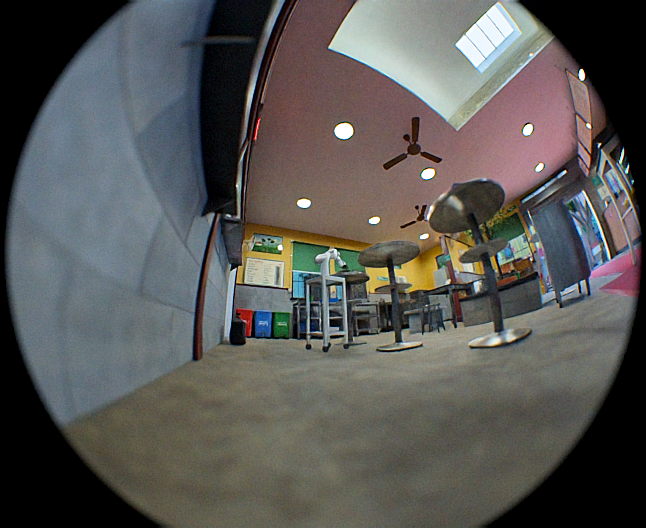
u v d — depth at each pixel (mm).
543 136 1291
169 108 290
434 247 6616
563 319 359
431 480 78
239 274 4182
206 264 1097
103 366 137
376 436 246
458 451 117
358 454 191
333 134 2517
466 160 2670
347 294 2657
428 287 6640
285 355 1481
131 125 180
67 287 84
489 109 1508
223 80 390
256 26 225
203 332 1136
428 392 418
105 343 169
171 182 478
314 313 4552
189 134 486
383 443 215
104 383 118
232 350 1480
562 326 304
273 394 524
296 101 1956
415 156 2823
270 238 4853
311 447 222
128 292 297
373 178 3439
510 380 251
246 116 1222
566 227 564
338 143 2683
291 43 1144
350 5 640
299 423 326
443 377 510
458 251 4153
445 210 1106
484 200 949
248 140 1706
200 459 117
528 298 1208
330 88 1786
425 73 1568
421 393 426
